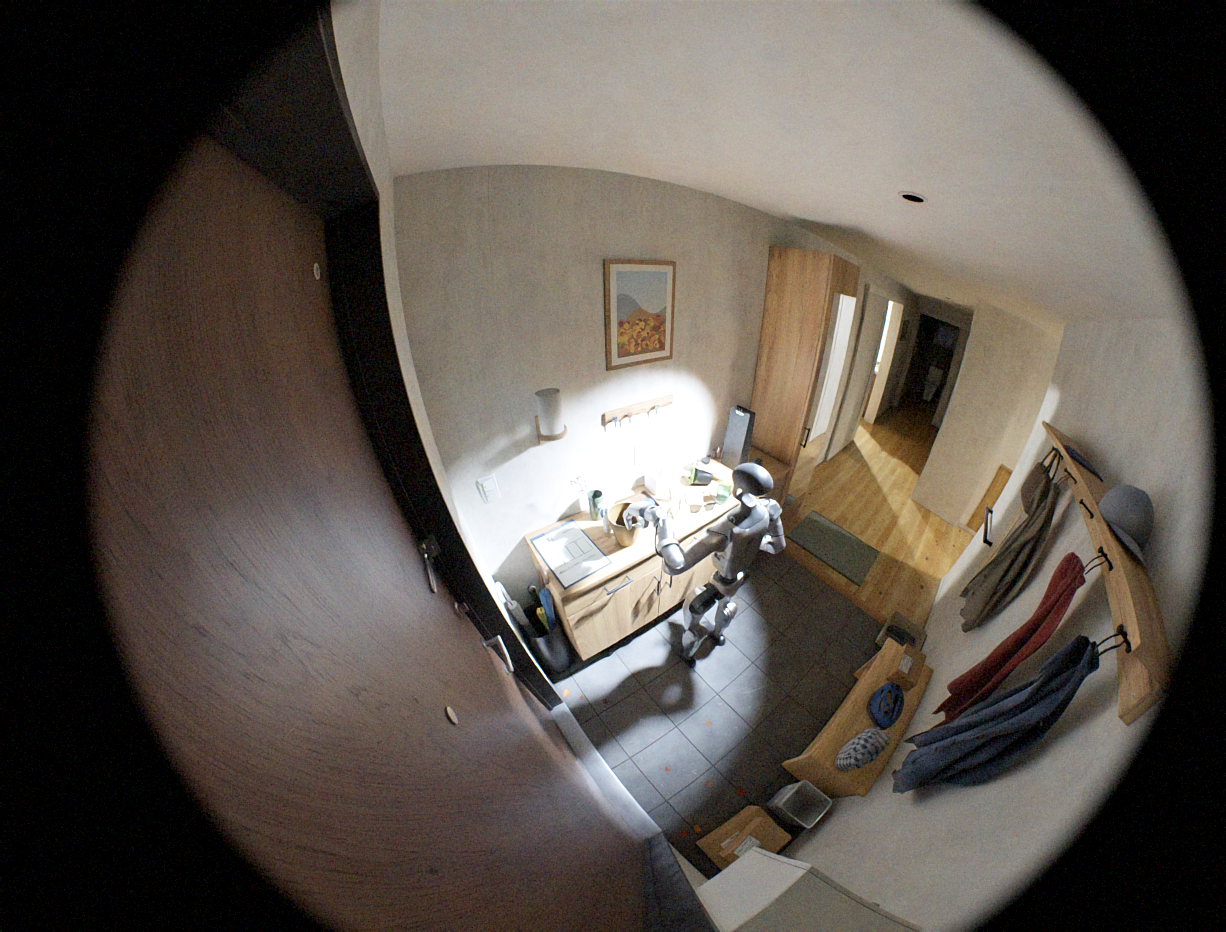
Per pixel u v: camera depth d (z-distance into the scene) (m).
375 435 0.453
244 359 0.100
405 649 0.279
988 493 2.108
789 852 0.603
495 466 1.146
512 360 1.006
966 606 0.876
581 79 0.278
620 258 1.049
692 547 1.003
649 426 1.550
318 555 0.178
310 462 0.207
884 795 0.541
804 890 0.144
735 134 0.497
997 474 1.987
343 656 0.150
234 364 0.088
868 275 2.370
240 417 0.098
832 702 1.356
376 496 0.407
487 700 0.493
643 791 1.037
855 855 0.338
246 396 0.105
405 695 0.214
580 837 0.333
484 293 0.837
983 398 1.934
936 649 1.189
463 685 0.414
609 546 1.345
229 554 0.067
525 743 0.536
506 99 0.298
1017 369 1.535
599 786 1.047
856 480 3.205
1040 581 0.527
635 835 0.767
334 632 0.154
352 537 0.266
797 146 0.491
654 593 1.566
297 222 0.146
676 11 0.113
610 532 1.410
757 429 2.017
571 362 1.149
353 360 0.374
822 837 0.567
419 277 0.685
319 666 0.113
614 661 1.671
